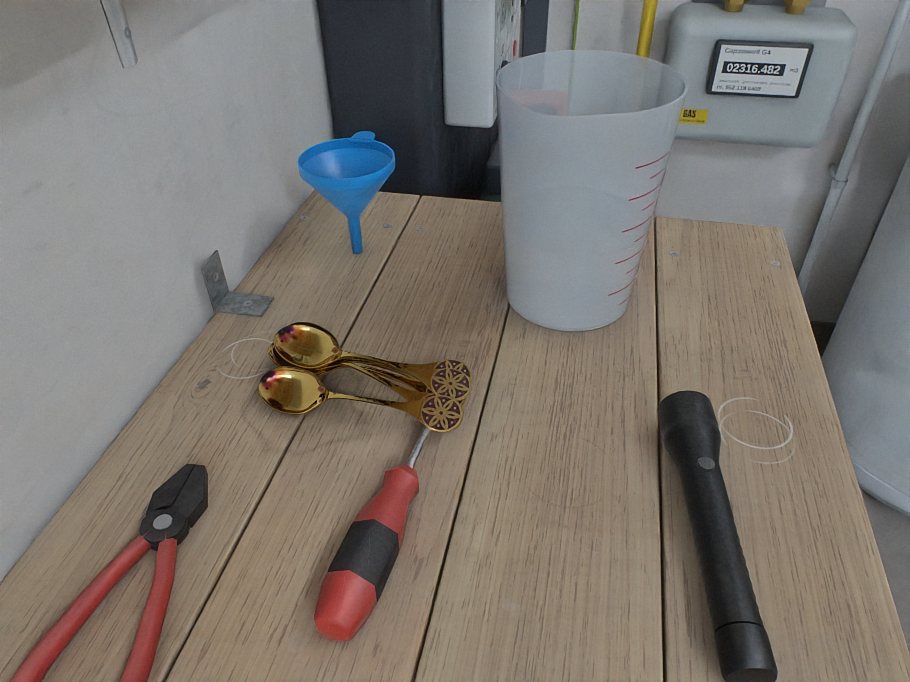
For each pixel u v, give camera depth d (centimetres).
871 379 134.6
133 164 42.4
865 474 141.7
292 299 53.2
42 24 34.4
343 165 56.3
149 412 43.8
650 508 37.5
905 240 122.5
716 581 31.9
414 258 57.4
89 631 32.5
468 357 47.5
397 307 52.2
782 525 36.6
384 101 68.6
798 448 40.7
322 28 65.8
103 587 33.3
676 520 36.9
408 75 66.4
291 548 35.9
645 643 31.7
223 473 39.9
